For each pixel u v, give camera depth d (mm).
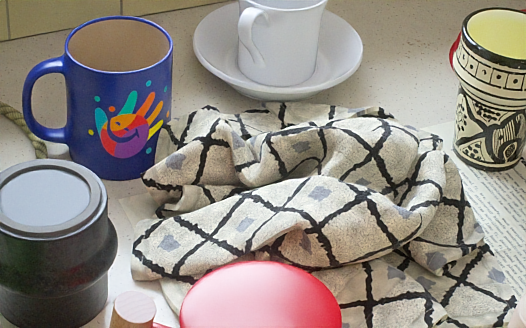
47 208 720
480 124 892
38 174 745
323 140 812
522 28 904
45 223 708
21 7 1013
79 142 872
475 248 825
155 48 887
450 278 814
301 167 848
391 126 829
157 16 1076
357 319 763
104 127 851
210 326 608
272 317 613
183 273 787
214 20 1022
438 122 971
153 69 832
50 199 726
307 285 635
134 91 833
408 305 754
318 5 937
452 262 822
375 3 1122
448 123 970
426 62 1044
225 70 997
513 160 919
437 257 807
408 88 1009
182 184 833
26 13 1019
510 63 843
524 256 844
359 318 763
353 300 771
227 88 990
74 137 875
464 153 922
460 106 904
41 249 701
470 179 912
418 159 832
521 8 1137
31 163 750
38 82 980
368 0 1125
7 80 980
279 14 930
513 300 800
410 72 1029
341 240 755
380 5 1119
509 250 848
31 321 744
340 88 1001
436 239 828
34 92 968
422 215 777
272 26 942
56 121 938
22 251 703
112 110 840
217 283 633
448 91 1009
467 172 919
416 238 820
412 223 761
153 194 831
